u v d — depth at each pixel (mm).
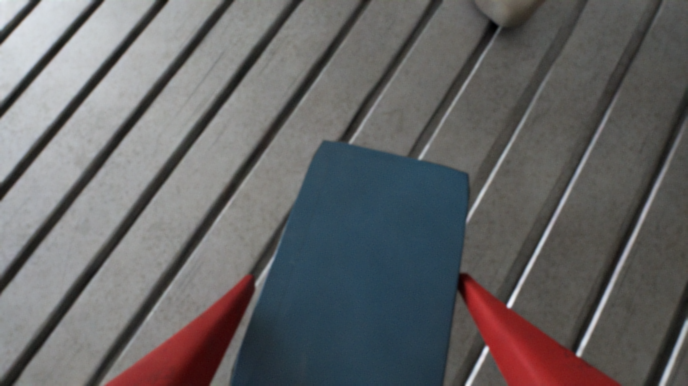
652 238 295
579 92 329
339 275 154
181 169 329
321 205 169
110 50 363
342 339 143
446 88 336
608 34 341
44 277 311
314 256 158
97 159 338
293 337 143
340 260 157
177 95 347
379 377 137
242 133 335
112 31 368
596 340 279
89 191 328
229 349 290
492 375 277
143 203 331
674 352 276
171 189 325
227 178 325
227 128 336
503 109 328
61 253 316
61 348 297
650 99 324
